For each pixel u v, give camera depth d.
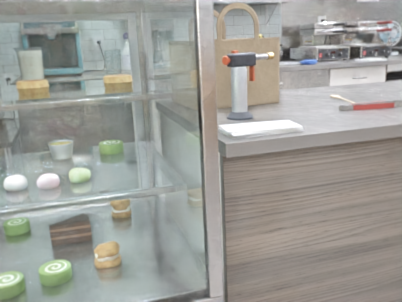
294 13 3.463
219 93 1.225
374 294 1.077
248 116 1.060
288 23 3.468
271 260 0.954
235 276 0.934
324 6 3.530
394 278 1.085
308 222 0.960
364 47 3.208
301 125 0.967
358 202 0.990
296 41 3.528
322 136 0.890
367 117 1.030
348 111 1.118
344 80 2.951
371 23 3.251
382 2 3.688
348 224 0.997
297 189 0.929
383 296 1.088
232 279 0.934
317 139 0.888
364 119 1.008
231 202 0.887
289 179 0.917
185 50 1.227
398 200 1.026
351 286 1.046
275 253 0.952
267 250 0.944
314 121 1.006
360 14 3.650
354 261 1.030
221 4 3.171
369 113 1.080
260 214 0.916
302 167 0.920
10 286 0.926
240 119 1.053
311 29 3.161
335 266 1.015
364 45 3.244
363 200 0.993
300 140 0.876
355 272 1.039
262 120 1.041
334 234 0.991
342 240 1.003
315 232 0.973
